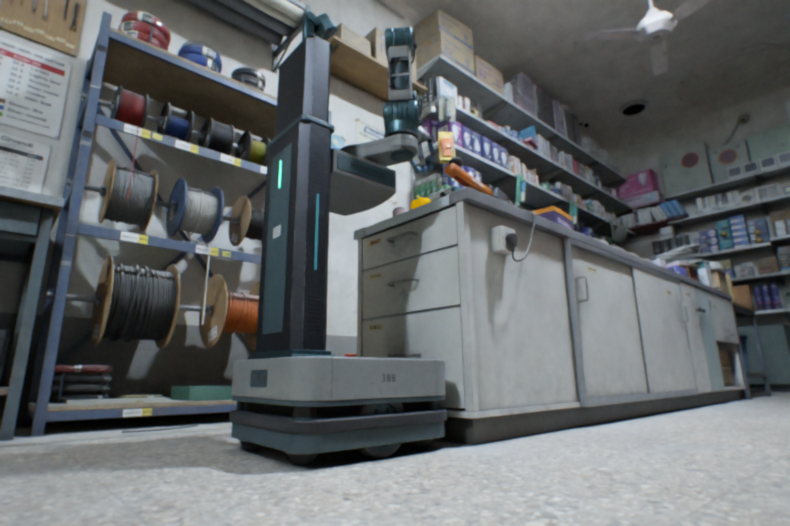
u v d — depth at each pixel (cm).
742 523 62.9
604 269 211.3
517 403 149.7
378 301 174.3
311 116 130.1
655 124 622.9
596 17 436.4
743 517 65.4
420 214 163.1
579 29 451.5
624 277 225.4
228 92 245.1
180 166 256.8
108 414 172.7
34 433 157.3
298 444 101.3
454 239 149.8
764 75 524.8
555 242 187.8
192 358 241.5
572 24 445.0
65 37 228.9
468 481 88.9
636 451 120.7
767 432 156.9
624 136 653.6
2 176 202.1
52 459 114.0
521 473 95.6
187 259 249.7
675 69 512.1
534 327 165.2
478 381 138.7
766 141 522.8
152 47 211.4
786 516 66.0
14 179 204.7
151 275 202.8
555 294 179.8
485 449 127.3
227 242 267.0
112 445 136.6
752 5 425.3
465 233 147.0
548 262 180.8
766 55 492.0
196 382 240.5
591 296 197.0
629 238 642.3
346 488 84.0
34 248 177.1
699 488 81.7
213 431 171.6
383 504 73.4
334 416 109.5
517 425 151.2
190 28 276.7
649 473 94.1
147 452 124.0
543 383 162.3
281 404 107.2
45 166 213.5
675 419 202.3
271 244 131.4
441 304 149.7
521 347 157.3
